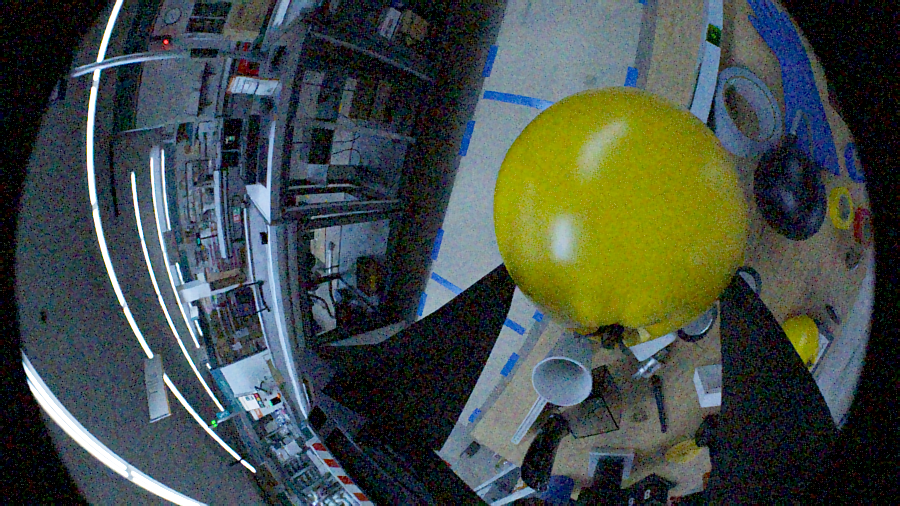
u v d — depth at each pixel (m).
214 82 2.074
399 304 1.802
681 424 0.240
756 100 0.085
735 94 0.112
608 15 0.549
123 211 2.058
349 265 1.836
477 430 0.535
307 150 1.107
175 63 1.309
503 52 0.905
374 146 1.377
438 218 1.401
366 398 0.057
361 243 1.668
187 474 1.526
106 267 1.142
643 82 0.605
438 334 0.072
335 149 1.889
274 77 0.640
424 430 0.074
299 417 2.360
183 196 6.533
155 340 2.889
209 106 2.245
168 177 5.657
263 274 1.112
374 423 0.060
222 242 2.651
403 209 1.551
